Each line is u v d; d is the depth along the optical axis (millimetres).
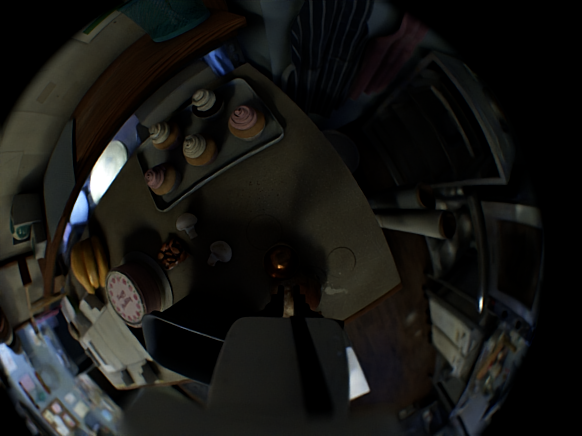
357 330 1296
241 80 254
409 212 368
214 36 83
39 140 81
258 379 91
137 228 374
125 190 358
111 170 573
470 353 471
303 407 69
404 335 1242
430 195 289
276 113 277
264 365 102
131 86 97
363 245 311
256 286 360
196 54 167
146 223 367
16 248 148
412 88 317
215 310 340
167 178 290
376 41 130
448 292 837
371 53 189
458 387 722
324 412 56
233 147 301
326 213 309
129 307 338
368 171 1026
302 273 308
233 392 84
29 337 616
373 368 1365
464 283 756
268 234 334
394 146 767
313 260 332
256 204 324
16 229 100
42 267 198
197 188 325
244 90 267
